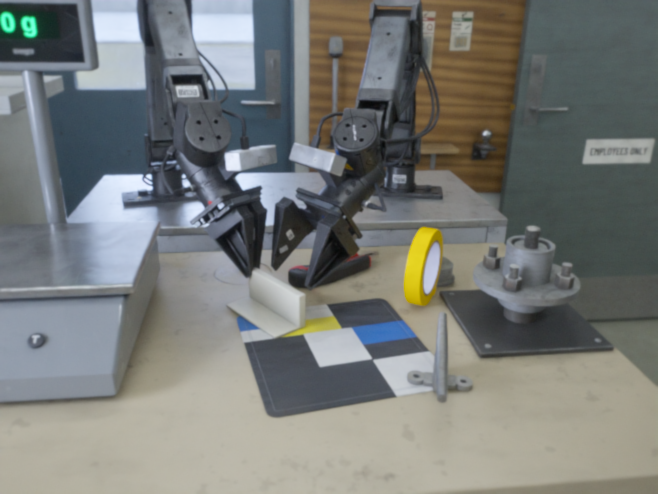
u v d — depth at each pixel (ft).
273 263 2.852
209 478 1.808
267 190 4.365
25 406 2.119
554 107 7.768
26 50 2.620
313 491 1.765
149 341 2.540
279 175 4.759
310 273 2.642
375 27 3.172
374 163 2.669
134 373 2.318
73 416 2.071
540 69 7.449
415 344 2.535
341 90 7.689
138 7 3.282
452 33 7.566
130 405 2.132
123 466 1.850
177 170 4.046
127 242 2.667
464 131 8.092
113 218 3.746
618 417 2.108
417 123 7.973
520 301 2.477
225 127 2.562
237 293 2.977
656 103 7.913
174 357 2.427
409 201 4.164
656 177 8.332
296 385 2.248
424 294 2.796
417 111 7.910
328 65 7.550
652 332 8.913
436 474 1.837
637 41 7.564
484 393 2.229
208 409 2.117
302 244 3.762
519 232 8.410
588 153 8.070
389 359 2.424
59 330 2.172
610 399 2.205
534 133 7.873
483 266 2.760
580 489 1.841
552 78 7.618
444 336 2.325
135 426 2.026
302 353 2.457
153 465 1.856
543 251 2.523
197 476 1.815
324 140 7.913
